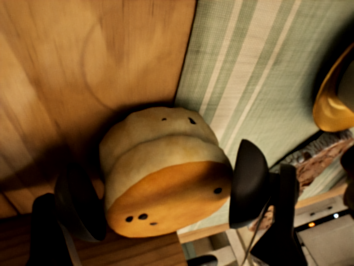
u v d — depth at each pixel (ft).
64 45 0.286
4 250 0.464
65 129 0.382
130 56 0.325
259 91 0.452
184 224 0.442
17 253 0.463
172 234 0.531
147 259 0.490
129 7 0.278
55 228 0.366
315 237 6.571
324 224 6.867
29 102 0.327
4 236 0.480
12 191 0.450
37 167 0.424
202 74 0.379
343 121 0.594
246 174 0.302
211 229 1.008
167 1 0.286
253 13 0.326
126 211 0.338
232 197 0.300
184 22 0.312
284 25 0.357
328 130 0.581
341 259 6.281
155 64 0.345
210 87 0.404
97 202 0.451
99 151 0.402
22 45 0.271
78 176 0.428
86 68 0.318
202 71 0.374
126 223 0.365
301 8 0.344
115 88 0.354
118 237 0.511
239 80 0.413
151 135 0.348
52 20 0.262
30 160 0.407
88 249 0.487
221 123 0.487
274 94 0.473
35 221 0.336
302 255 0.248
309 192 1.051
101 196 0.559
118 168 0.332
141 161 0.318
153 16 0.295
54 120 0.362
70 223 0.331
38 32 0.266
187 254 6.323
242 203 0.301
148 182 0.309
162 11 0.293
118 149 0.352
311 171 0.741
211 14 0.310
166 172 0.307
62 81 0.320
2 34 0.258
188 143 0.337
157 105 0.404
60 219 0.349
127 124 0.364
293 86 0.474
